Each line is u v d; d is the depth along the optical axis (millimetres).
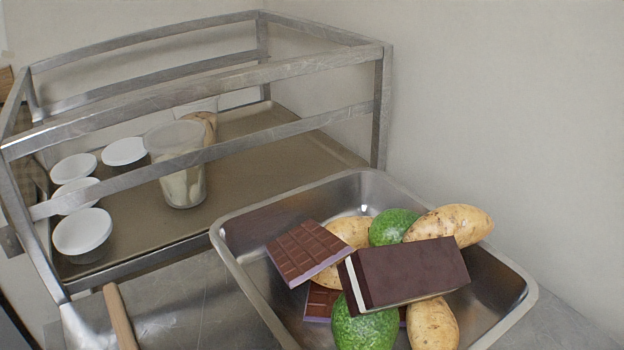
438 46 656
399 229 456
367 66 837
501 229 660
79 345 468
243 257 527
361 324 361
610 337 451
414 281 350
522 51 520
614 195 453
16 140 408
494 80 582
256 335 508
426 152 770
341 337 369
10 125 479
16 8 736
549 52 482
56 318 1177
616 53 392
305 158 926
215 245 459
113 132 1056
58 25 830
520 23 505
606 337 453
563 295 570
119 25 931
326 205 580
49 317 1158
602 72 420
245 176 865
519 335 484
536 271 612
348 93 926
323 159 921
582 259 524
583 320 488
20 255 1015
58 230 632
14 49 782
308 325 440
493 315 435
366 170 592
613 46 392
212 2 1048
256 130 1051
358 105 730
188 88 519
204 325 519
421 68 709
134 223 730
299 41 1032
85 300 540
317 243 454
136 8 936
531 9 480
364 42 712
